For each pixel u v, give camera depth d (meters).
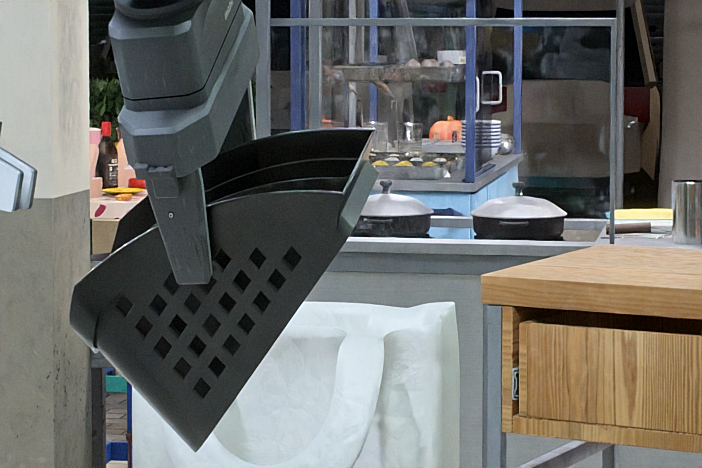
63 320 5.066
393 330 1.535
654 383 2.960
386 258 5.068
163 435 1.451
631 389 2.978
